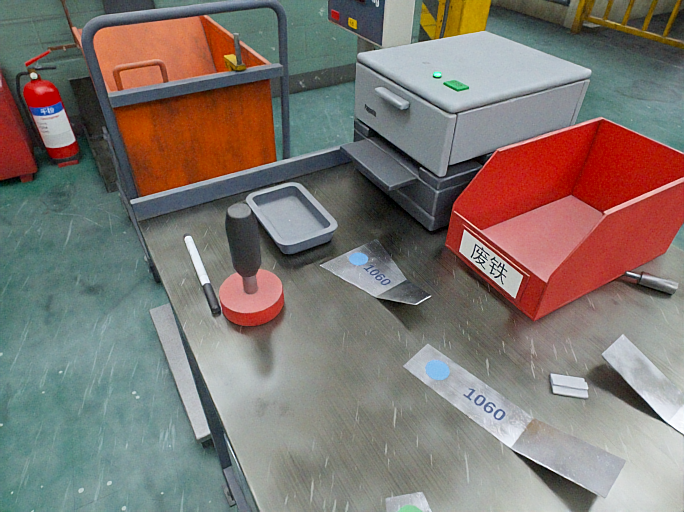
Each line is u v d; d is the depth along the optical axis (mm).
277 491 380
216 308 518
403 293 534
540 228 642
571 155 644
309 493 379
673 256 607
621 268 563
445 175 588
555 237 628
